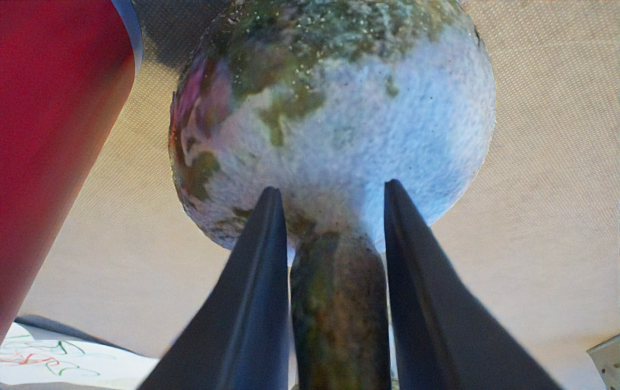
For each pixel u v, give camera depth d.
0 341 0.076
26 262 0.079
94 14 0.100
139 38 0.126
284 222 0.079
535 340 0.365
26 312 0.331
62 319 0.343
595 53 0.129
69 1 0.093
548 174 0.178
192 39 0.129
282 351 0.070
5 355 0.438
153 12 0.121
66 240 0.234
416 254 0.056
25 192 0.076
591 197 0.191
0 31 0.076
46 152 0.082
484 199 0.194
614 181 0.181
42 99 0.081
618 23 0.121
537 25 0.122
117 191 0.194
